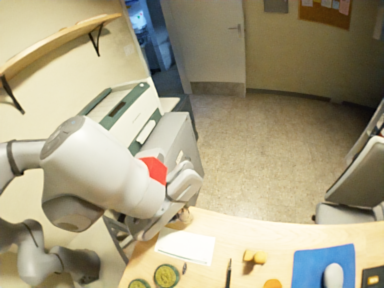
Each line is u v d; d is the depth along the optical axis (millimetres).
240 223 345
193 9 1335
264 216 930
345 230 219
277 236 292
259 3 1137
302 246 249
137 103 604
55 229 512
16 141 130
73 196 116
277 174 1136
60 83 543
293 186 1017
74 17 479
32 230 225
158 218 259
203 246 321
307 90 1692
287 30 1245
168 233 361
